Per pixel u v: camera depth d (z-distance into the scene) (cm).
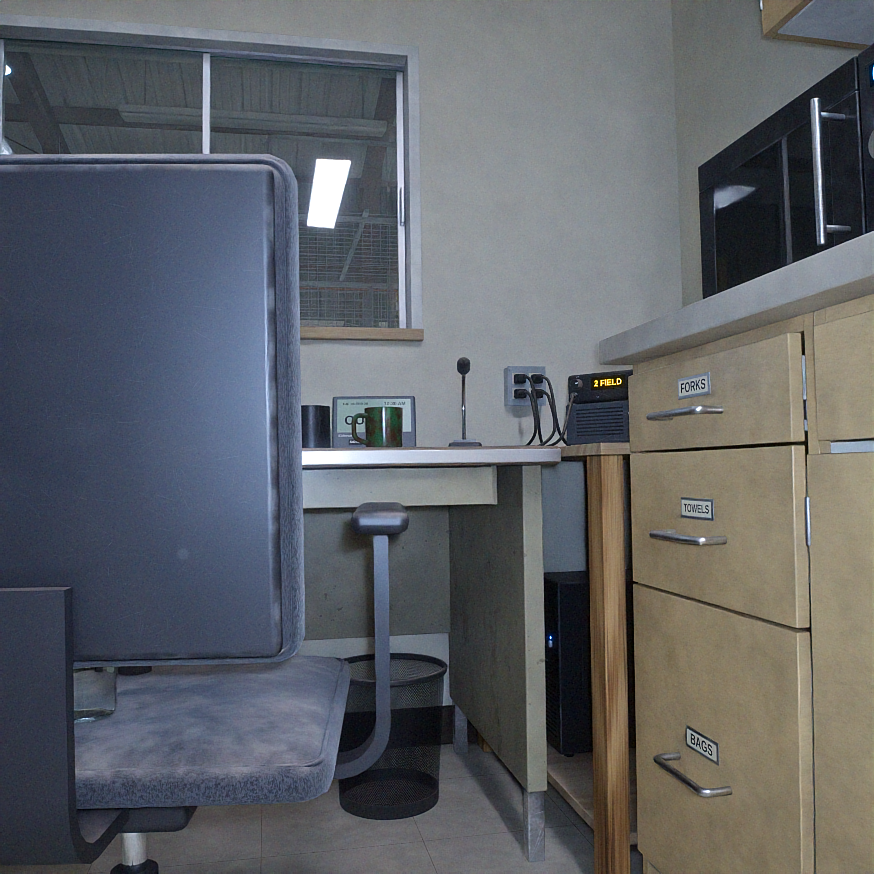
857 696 77.5
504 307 220.8
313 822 164.9
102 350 64.6
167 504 65.4
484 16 223.3
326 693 93.3
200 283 64.8
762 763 92.8
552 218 224.7
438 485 141.1
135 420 65.0
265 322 65.3
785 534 88.7
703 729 105.7
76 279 64.2
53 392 64.5
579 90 228.1
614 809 129.2
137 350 64.7
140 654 65.9
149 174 64.2
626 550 224.9
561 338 223.7
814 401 86.5
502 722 161.5
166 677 97.7
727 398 100.0
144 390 64.9
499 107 223.0
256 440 65.7
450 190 219.2
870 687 75.8
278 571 66.6
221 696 87.2
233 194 64.7
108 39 205.7
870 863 75.5
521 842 154.6
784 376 88.7
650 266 230.0
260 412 65.6
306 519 201.4
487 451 140.0
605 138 229.0
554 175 225.4
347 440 195.0
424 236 217.2
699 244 221.8
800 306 83.9
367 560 204.0
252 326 65.2
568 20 228.3
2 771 62.8
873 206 93.8
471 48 222.1
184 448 65.3
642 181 230.7
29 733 63.0
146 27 204.1
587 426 157.7
